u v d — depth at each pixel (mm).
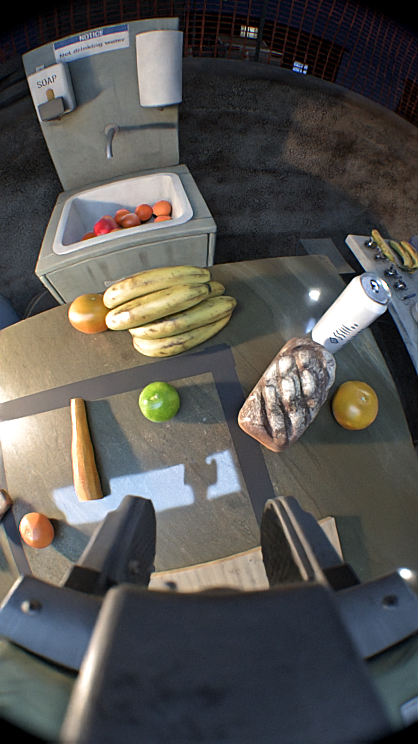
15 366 368
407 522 308
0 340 384
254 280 451
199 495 324
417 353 612
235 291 439
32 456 321
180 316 329
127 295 312
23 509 288
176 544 298
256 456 347
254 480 335
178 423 357
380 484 335
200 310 334
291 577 53
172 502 319
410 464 347
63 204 526
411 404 1309
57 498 304
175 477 331
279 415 267
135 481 325
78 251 453
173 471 334
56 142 376
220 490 328
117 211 638
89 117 345
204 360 391
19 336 389
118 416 354
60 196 546
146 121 423
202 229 489
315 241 1207
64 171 486
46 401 353
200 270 318
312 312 436
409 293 692
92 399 360
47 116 246
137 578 58
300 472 341
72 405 334
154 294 298
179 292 292
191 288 295
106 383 370
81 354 383
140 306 297
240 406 370
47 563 261
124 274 557
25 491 299
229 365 390
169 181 581
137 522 70
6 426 331
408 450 356
